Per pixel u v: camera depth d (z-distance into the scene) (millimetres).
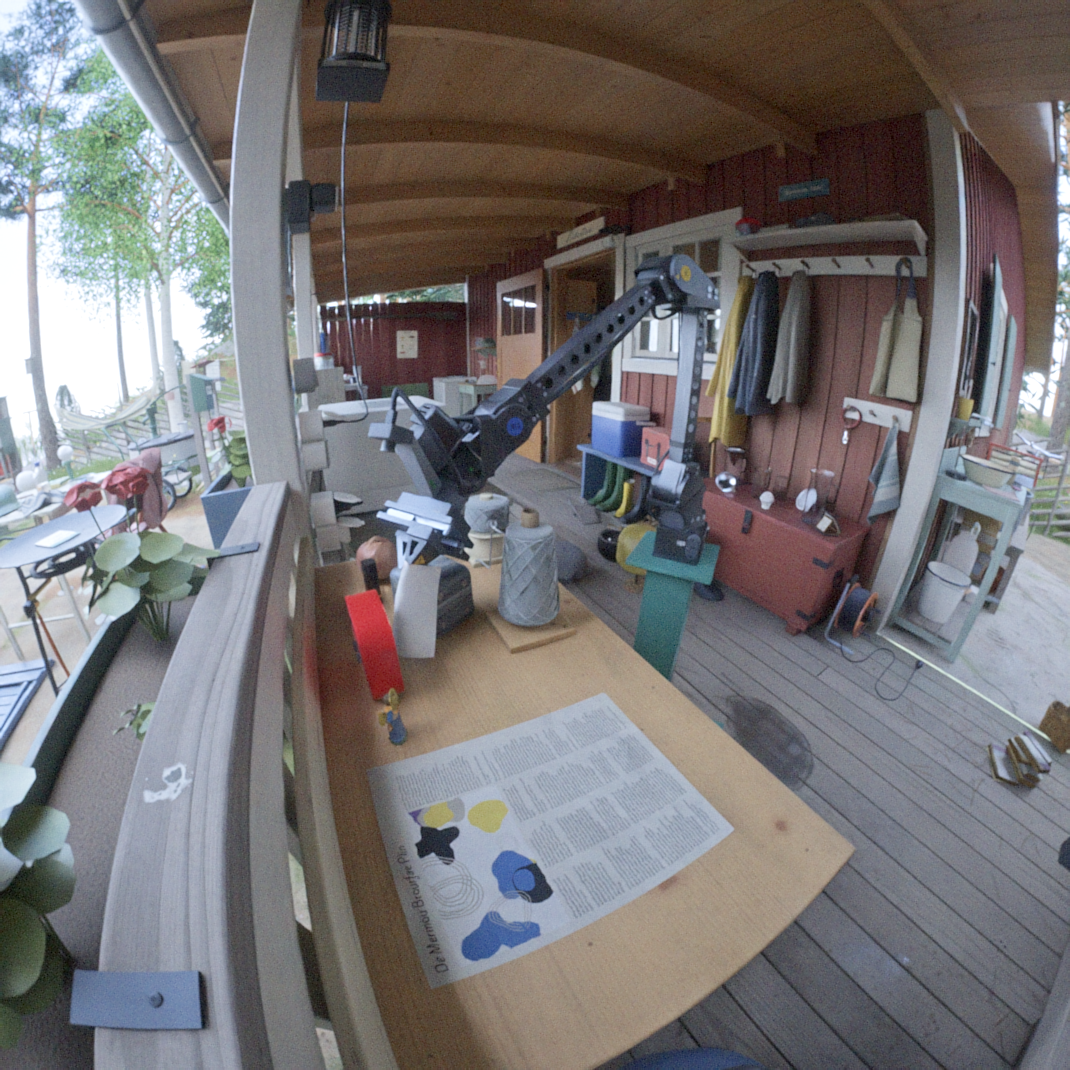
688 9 595
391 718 375
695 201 2013
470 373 6142
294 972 130
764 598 1763
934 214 914
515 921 231
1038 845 453
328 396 1437
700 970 182
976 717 976
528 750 391
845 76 714
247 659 267
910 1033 246
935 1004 273
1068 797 510
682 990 171
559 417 4258
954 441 1442
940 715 1043
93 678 294
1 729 790
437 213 2579
